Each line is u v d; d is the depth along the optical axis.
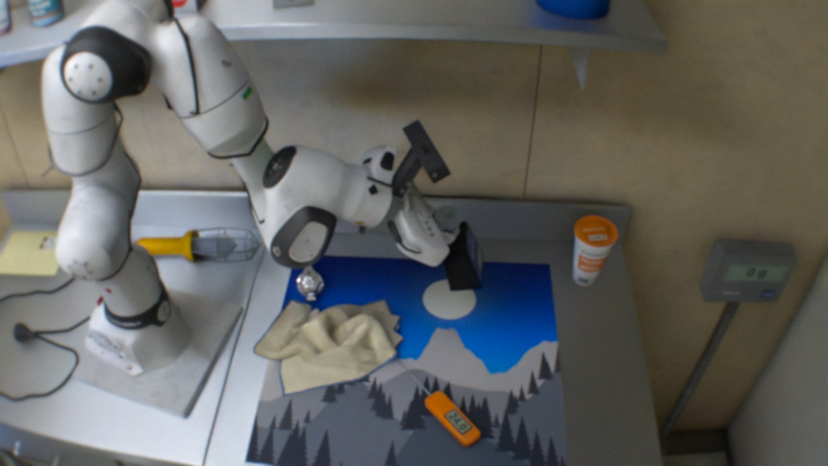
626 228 1.432
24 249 1.423
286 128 1.307
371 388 1.157
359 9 0.918
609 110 1.224
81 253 0.877
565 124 1.256
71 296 1.316
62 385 1.140
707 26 1.071
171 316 1.161
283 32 0.898
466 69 1.189
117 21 0.708
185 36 0.732
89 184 0.946
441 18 0.891
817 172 1.266
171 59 0.744
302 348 1.173
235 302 1.308
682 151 1.274
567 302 1.300
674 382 1.841
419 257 0.994
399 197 1.020
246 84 0.811
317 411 1.122
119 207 0.953
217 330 1.234
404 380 1.169
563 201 1.392
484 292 1.319
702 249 1.460
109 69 0.692
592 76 1.176
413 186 1.114
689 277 1.528
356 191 0.957
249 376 1.178
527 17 0.898
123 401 1.128
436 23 0.879
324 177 0.923
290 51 1.183
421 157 0.962
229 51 0.786
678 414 1.794
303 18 0.900
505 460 1.048
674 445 2.005
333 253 1.407
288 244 0.937
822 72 1.085
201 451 1.060
